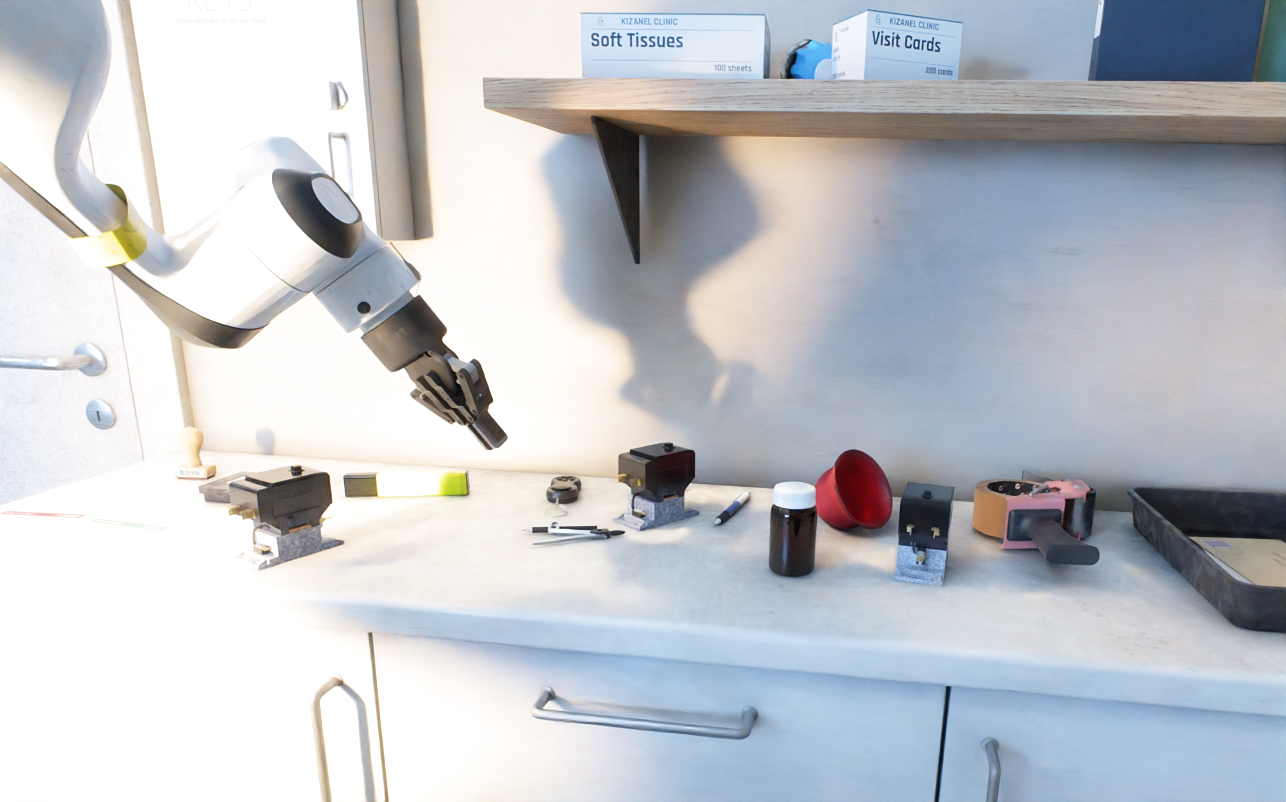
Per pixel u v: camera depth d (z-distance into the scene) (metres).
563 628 0.808
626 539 1.005
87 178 0.657
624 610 0.819
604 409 1.237
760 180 1.122
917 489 0.924
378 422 1.292
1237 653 0.768
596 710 0.845
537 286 1.201
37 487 1.403
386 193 1.128
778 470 1.226
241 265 0.727
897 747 0.810
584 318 1.205
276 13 1.053
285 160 0.783
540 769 0.873
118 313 1.299
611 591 0.860
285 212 0.718
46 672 0.928
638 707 0.837
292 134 1.091
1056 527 0.949
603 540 0.999
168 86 1.096
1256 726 0.756
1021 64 1.044
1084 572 0.944
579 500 1.142
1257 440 1.125
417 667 0.860
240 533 0.989
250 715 0.905
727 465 1.234
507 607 0.818
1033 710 0.781
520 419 1.259
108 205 0.672
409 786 0.902
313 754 0.908
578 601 0.835
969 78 1.056
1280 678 0.730
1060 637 0.789
